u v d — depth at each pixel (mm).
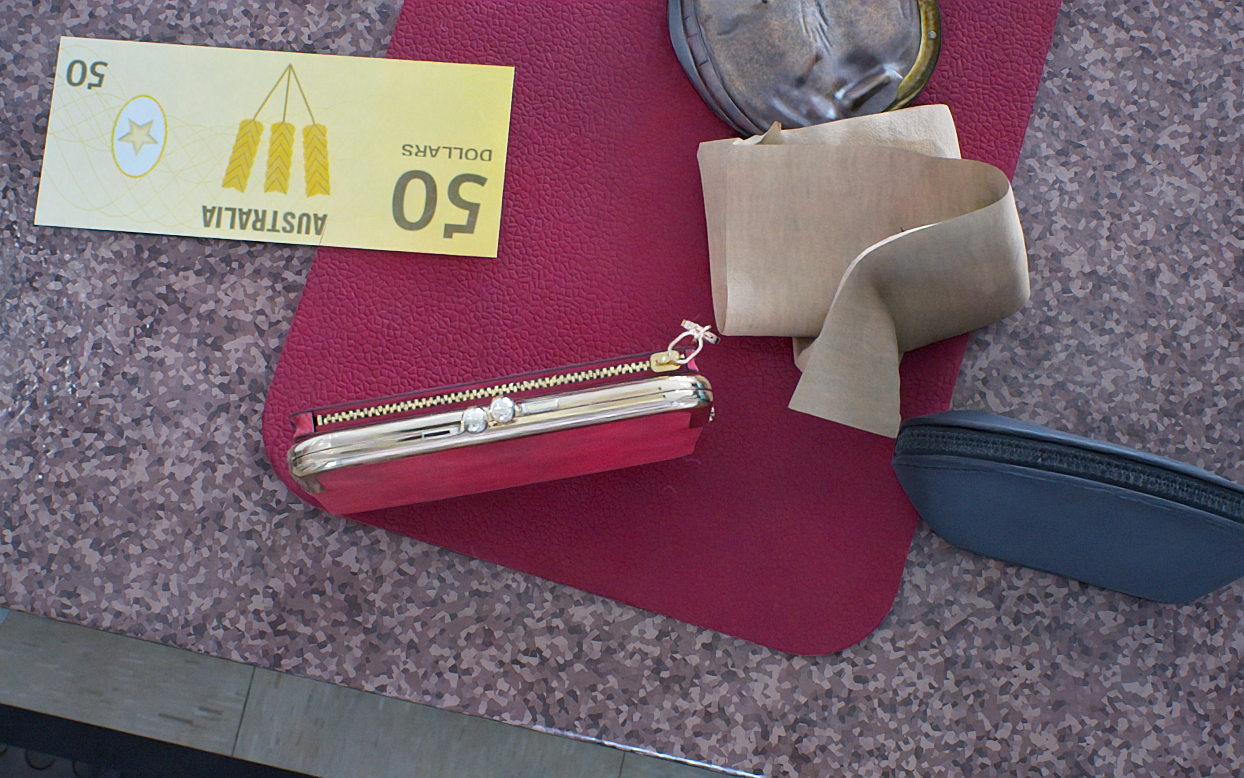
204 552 632
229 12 665
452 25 662
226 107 656
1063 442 568
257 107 656
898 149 617
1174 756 630
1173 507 563
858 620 630
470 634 630
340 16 666
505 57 661
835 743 627
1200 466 647
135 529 632
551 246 649
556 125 657
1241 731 632
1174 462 609
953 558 639
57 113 656
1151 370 652
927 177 611
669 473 637
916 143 634
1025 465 571
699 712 628
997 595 637
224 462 637
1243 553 588
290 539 633
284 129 655
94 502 634
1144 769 629
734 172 636
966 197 607
